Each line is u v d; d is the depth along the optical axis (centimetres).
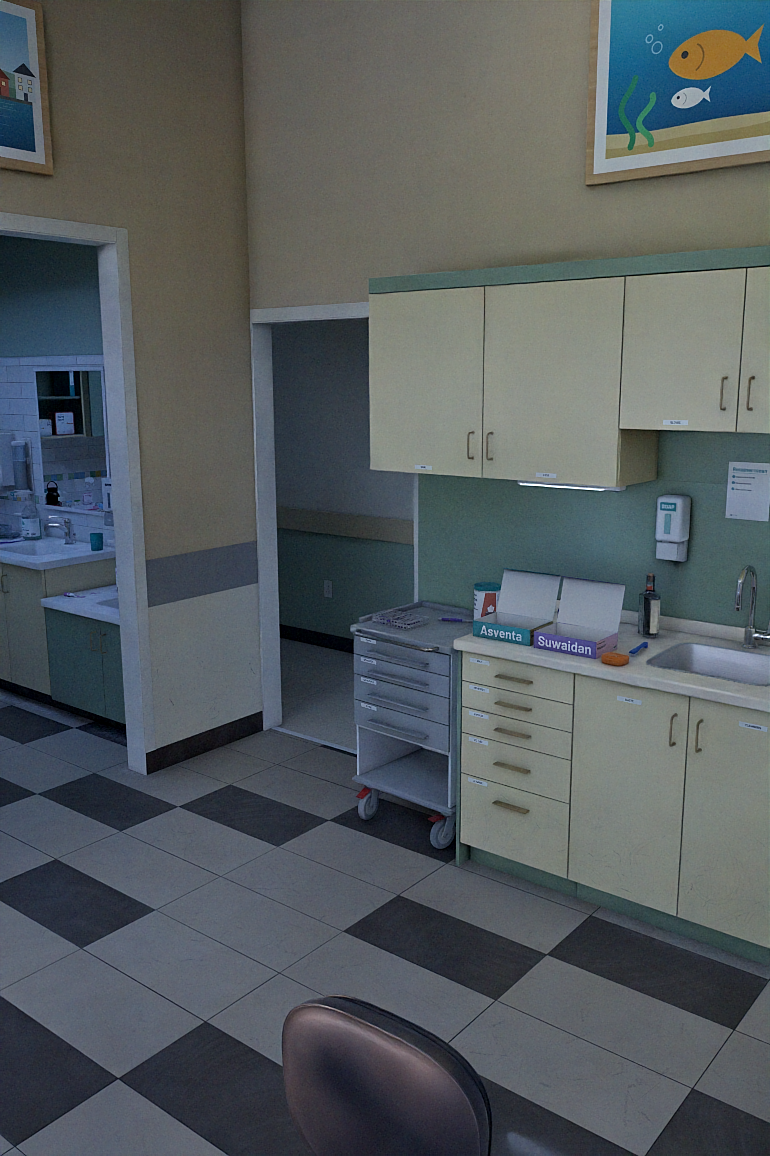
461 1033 283.6
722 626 359.3
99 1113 253.5
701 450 354.9
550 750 345.3
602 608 351.0
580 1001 297.9
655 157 346.0
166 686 471.7
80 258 560.5
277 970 314.2
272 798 442.0
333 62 429.3
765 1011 292.8
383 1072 144.1
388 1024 145.7
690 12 331.0
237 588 500.0
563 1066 269.9
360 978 309.8
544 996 300.4
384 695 399.3
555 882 361.4
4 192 379.4
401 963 317.6
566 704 338.2
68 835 407.3
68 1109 255.0
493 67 382.4
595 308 335.8
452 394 377.5
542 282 346.6
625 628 375.8
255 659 516.3
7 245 602.8
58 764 482.1
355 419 637.8
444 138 401.0
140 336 436.0
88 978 310.4
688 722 312.3
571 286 340.0
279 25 444.6
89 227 409.0
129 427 436.6
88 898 358.0
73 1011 294.3
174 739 479.7
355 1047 147.0
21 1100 258.3
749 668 341.8
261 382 493.6
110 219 417.0
